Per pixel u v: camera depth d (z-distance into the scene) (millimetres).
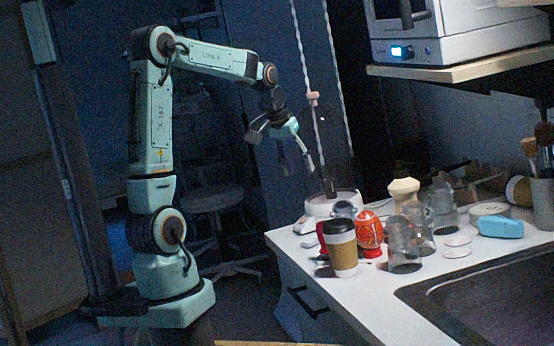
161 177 1260
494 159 2043
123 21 6778
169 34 1270
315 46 2406
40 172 3876
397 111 2599
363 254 1646
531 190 1590
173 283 1256
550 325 1490
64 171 1250
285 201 3310
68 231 3983
